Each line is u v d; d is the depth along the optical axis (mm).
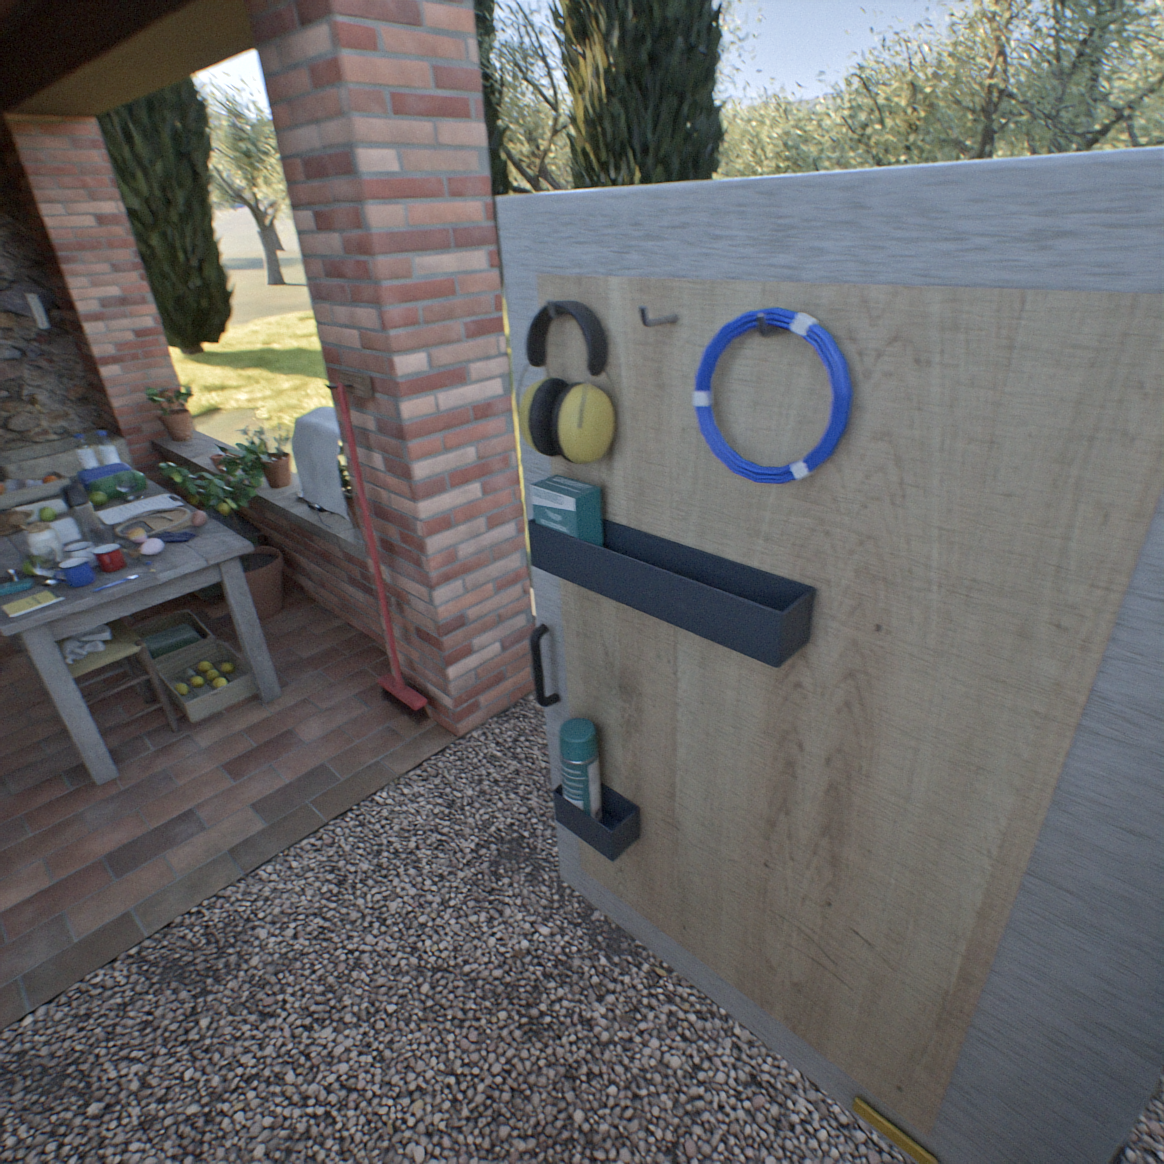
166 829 2414
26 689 3200
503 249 915
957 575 656
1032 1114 839
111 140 8892
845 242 619
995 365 571
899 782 789
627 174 6048
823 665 802
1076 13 6309
